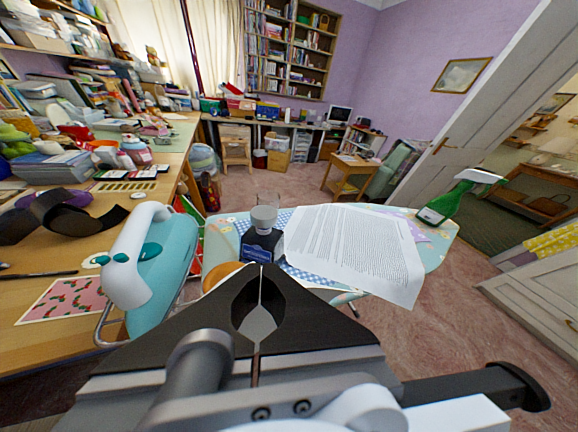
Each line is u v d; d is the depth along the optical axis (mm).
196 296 1026
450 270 1484
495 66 922
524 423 777
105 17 1584
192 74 2179
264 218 226
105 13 1673
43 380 688
